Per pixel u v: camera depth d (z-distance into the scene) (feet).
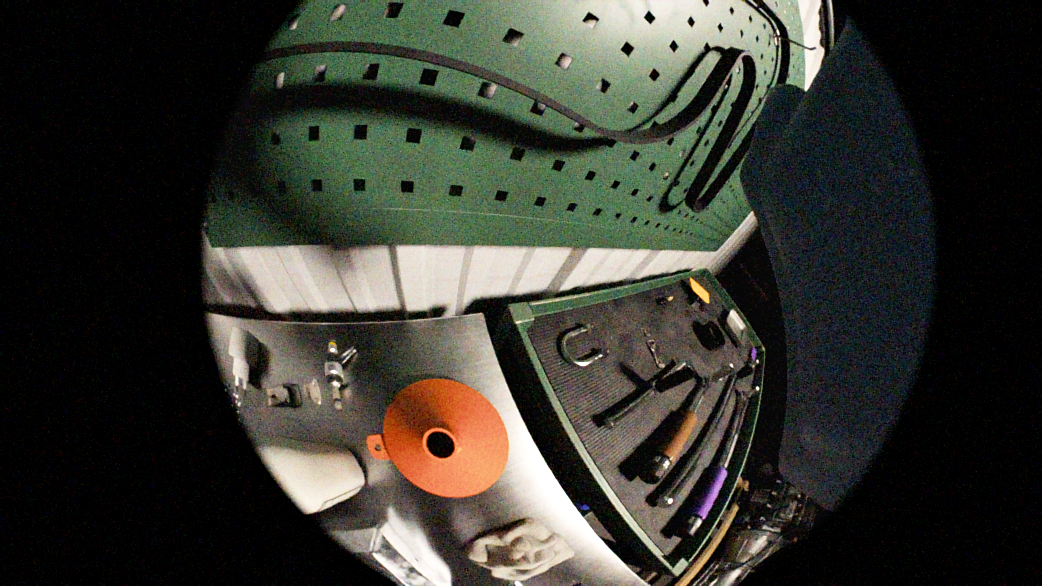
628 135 0.438
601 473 0.544
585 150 0.544
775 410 5.503
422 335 0.611
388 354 0.488
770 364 8.830
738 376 1.270
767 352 9.881
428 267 0.711
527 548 0.164
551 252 1.076
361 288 0.588
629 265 1.648
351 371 0.361
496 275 1.005
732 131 0.587
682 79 0.447
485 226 0.585
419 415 0.345
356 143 0.235
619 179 0.693
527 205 0.603
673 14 0.258
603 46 0.319
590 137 0.516
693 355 1.359
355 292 0.578
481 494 0.311
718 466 0.600
